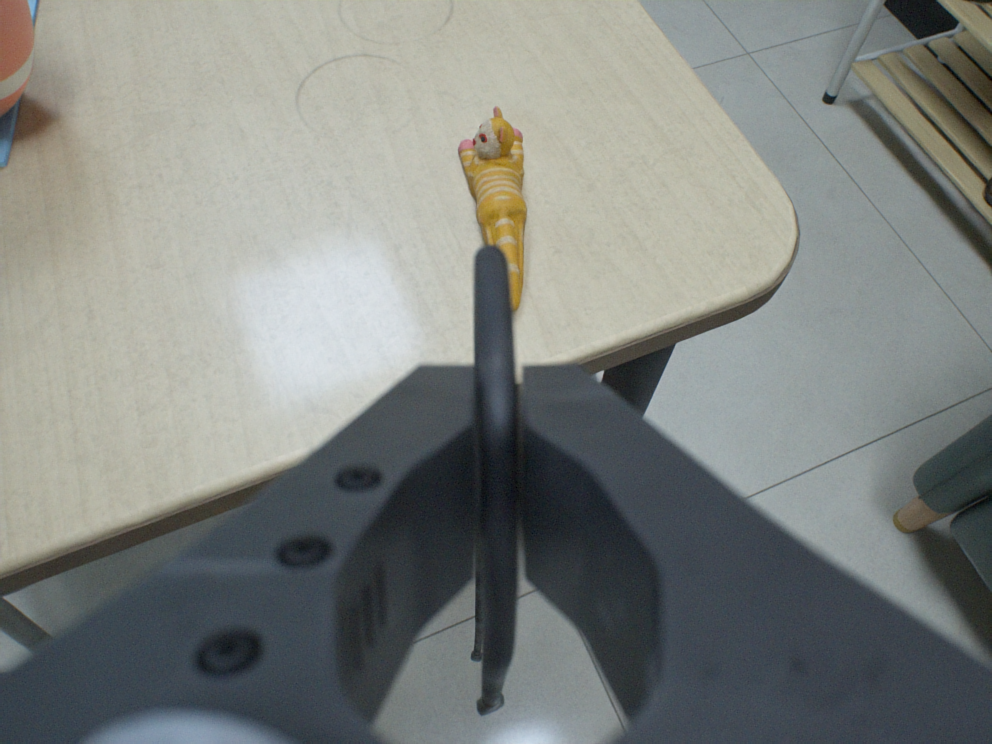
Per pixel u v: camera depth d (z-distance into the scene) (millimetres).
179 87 373
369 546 79
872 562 1024
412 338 309
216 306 313
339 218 337
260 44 389
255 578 69
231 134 359
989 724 54
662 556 73
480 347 114
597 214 343
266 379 298
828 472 1084
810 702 56
